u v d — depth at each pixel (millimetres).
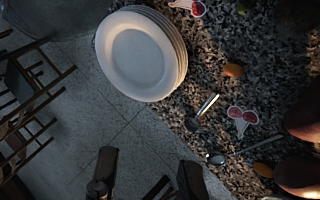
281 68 482
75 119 2940
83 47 2385
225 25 528
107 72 742
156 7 623
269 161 563
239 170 624
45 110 3362
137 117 2238
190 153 1981
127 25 640
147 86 668
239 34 515
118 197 2923
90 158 3029
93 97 2560
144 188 2536
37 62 3053
